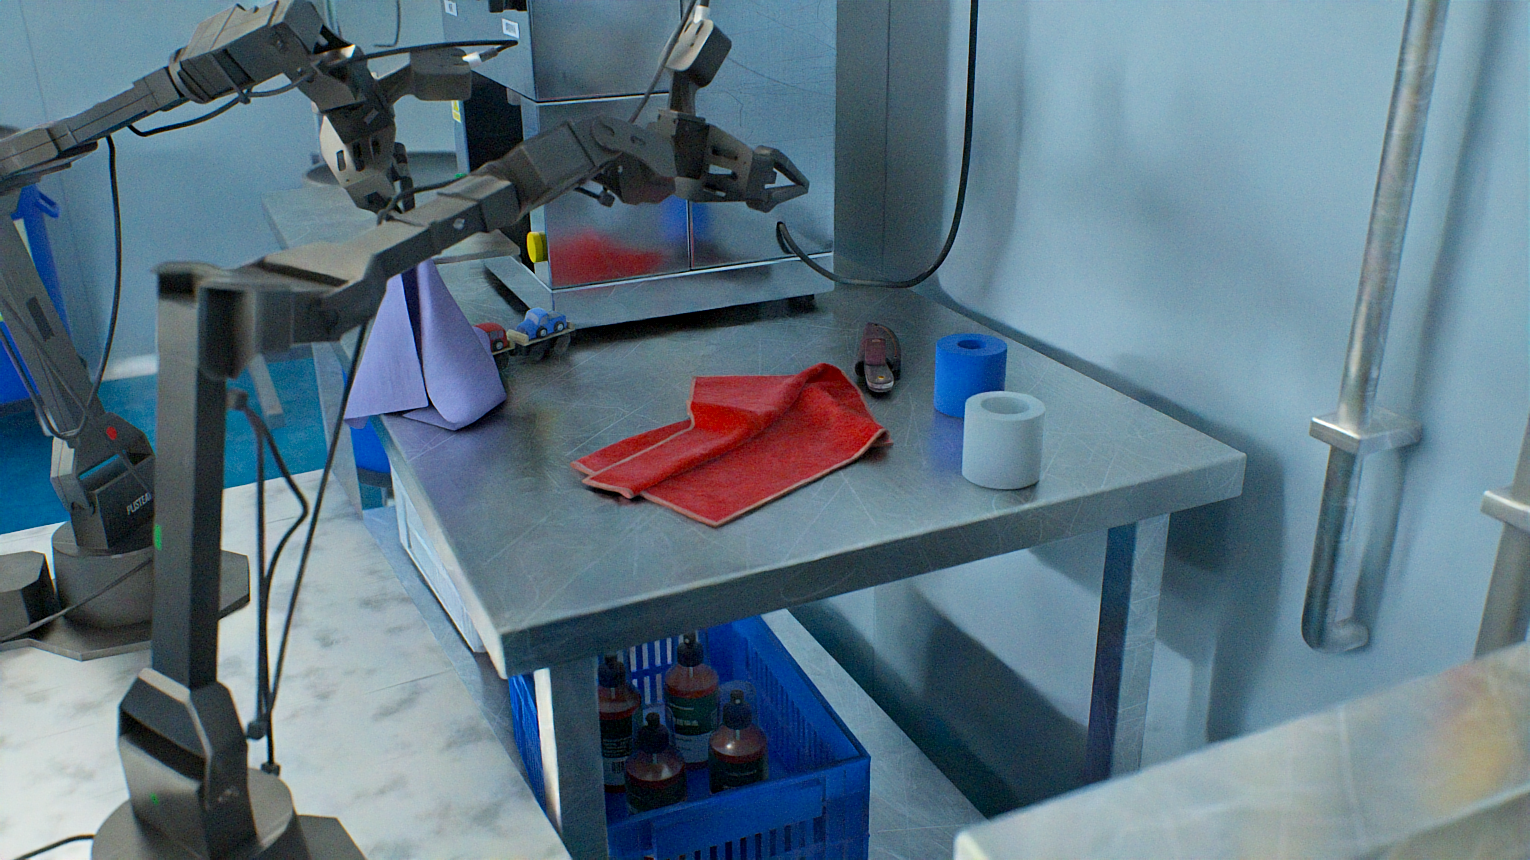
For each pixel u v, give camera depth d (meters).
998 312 1.505
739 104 1.405
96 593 1.212
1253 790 0.555
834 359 1.355
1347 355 0.989
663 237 1.421
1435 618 1.033
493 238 1.553
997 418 1.042
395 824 0.994
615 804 1.569
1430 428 1.007
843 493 1.060
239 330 0.784
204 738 0.814
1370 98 1.004
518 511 1.037
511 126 1.651
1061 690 1.524
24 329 1.143
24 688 1.172
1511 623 0.906
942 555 1.015
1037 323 1.440
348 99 1.067
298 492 0.812
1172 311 1.242
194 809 0.826
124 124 1.114
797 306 1.525
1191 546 1.276
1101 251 1.321
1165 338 1.257
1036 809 0.545
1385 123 0.996
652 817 1.309
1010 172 1.437
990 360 1.182
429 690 1.158
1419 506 1.028
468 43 1.076
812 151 1.461
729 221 1.448
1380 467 1.055
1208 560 1.257
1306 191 1.074
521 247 1.552
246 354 0.783
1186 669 1.315
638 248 1.414
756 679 1.696
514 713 1.654
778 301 1.544
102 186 3.381
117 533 1.247
